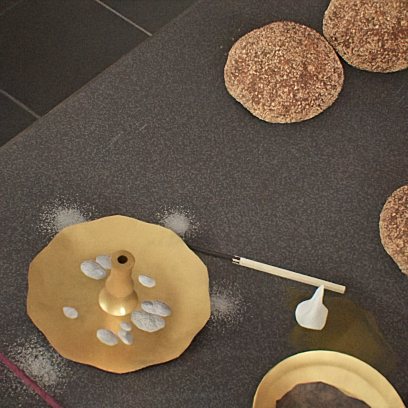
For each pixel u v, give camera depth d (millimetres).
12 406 500
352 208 602
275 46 627
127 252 517
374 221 598
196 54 666
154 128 622
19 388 506
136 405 508
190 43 672
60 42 1975
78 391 509
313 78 621
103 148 608
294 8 706
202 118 632
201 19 688
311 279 564
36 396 504
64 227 569
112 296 530
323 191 607
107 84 640
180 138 620
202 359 528
